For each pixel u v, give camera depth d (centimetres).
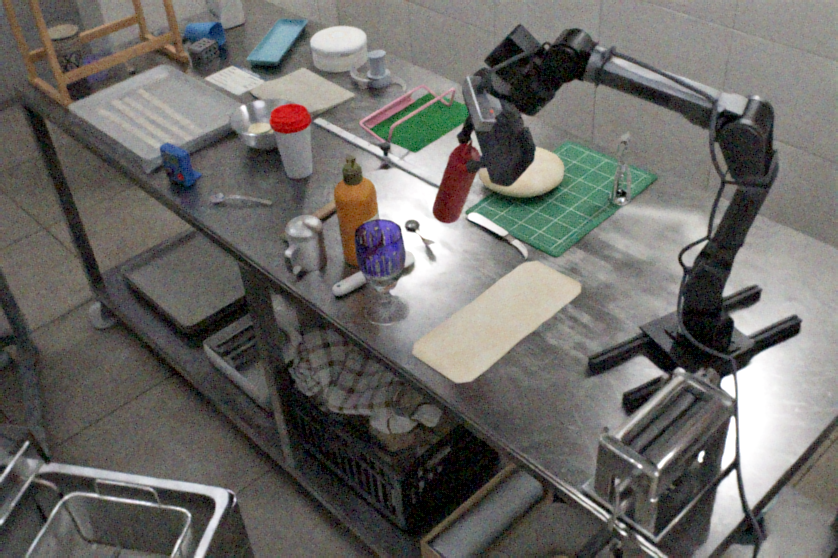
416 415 206.8
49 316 309.4
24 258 335.3
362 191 170.7
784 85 252.5
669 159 295.3
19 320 284.3
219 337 262.3
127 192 365.0
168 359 267.7
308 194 201.5
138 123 229.0
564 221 187.9
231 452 259.3
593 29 292.4
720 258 143.1
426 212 193.8
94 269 290.0
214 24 258.1
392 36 370.6
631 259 177.9
